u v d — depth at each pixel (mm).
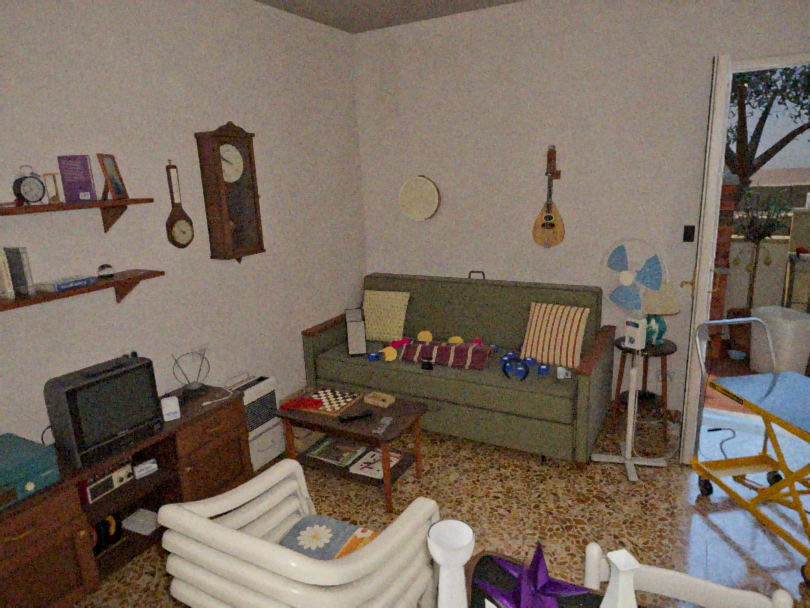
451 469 3102
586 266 3599
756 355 4239
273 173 3426
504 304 3701
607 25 3217
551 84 3445
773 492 2320
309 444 3412
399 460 2950
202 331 3031
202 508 1337
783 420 2189
